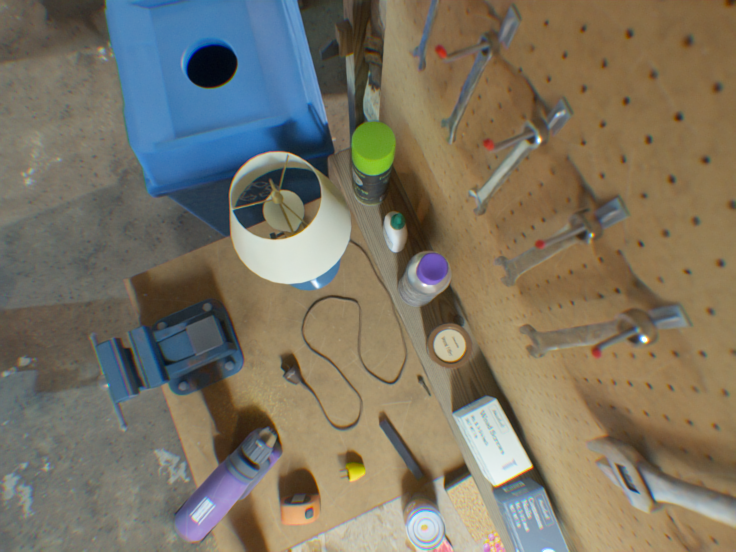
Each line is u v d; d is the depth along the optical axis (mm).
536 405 649
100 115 2076
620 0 246
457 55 350
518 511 716
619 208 310
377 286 1034
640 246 311
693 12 212
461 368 813
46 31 2145
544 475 758
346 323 1020
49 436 1847
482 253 603
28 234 1985
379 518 952
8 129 2065
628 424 424
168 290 1033
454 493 932
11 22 2152
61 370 1889
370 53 956
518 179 430
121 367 872
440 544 935
